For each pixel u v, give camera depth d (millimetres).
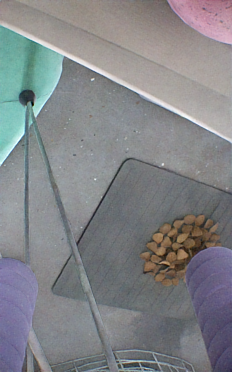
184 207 1384
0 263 126
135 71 267
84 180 1263
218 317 105
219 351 98
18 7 234
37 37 244
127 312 1519
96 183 1277
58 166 1225
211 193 1389
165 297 1527
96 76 1146
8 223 1259
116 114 1204
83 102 1167
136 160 1273
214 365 99
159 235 1397
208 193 1386
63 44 249
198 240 1436
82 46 253
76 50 253
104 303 1468
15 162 1188
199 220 1414
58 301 1423
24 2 234
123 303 1489
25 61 894
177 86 278
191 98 284
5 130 944
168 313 1565
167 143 1281
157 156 1291
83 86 1148
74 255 563
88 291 515
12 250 1299
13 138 961
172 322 1599
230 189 1409
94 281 1416
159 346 1638
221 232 1467
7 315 109
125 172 1280
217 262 122
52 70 926
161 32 261
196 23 219
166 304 1543
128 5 249
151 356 1652
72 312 1457
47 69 917
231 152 1351
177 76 275
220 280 115
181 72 275
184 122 1267
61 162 1222
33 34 243
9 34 863
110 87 1168
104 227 1340
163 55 267
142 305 1515
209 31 220
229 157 1357
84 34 250
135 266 1433
